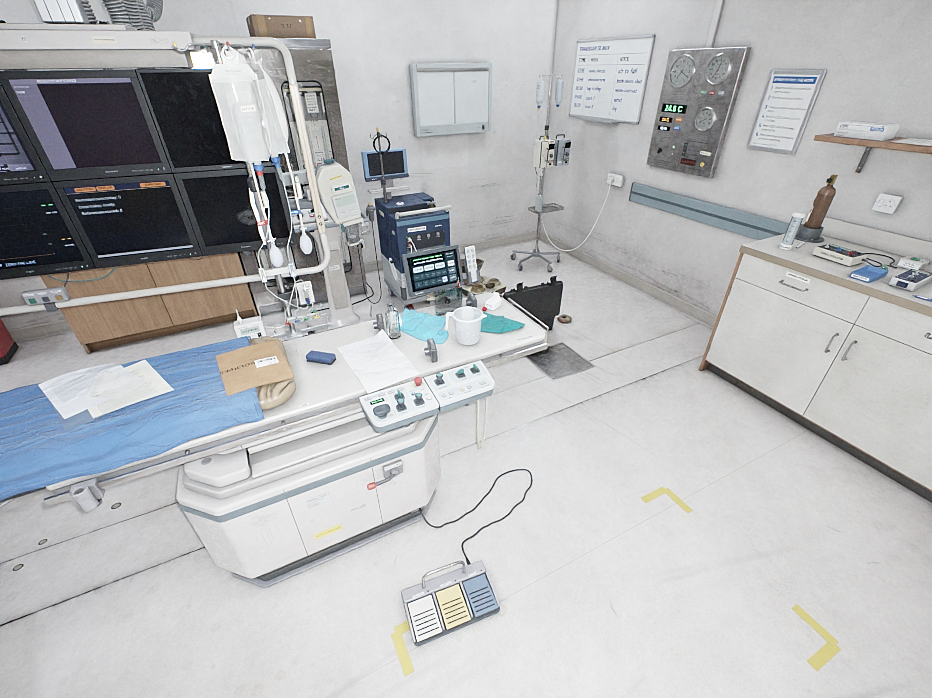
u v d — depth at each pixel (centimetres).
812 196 261.8
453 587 171.2
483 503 209.3
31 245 182.4
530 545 190.7
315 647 158.1
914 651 154.9
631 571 180.5
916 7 204.9
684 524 198.6
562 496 212.2
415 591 169.5
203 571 182.5
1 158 165.4
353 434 167.4
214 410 136.6
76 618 167.4
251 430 143.5
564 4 394.2
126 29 160.4
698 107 304.8
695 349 319.9
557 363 306.4
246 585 177.4
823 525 197.4
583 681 148.5
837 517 200.8
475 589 170.7
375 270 447.5
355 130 375.4
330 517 171.8
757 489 214.4
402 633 161.6
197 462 151.6
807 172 260.9
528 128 448.5
